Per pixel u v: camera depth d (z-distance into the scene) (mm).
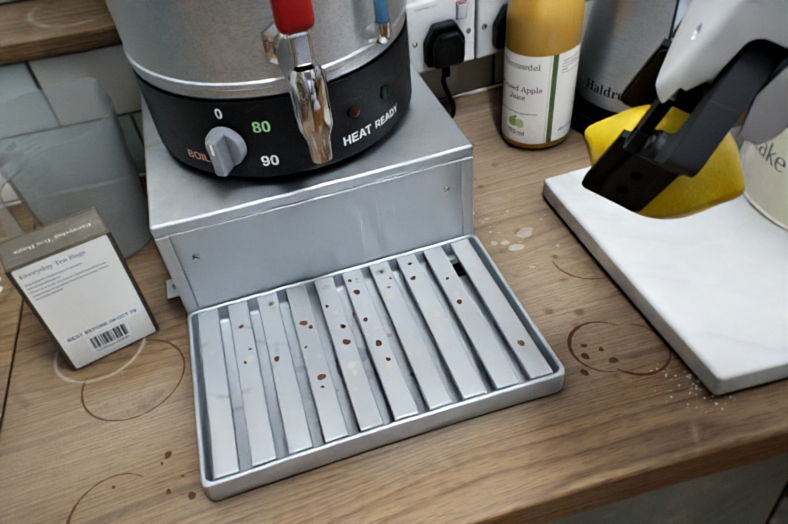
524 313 571
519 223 695
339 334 578
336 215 598
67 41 724
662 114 287
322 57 514
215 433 519
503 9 796
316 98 420
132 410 576
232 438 514
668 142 269
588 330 581
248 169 567
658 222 631
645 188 317
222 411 534
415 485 493
